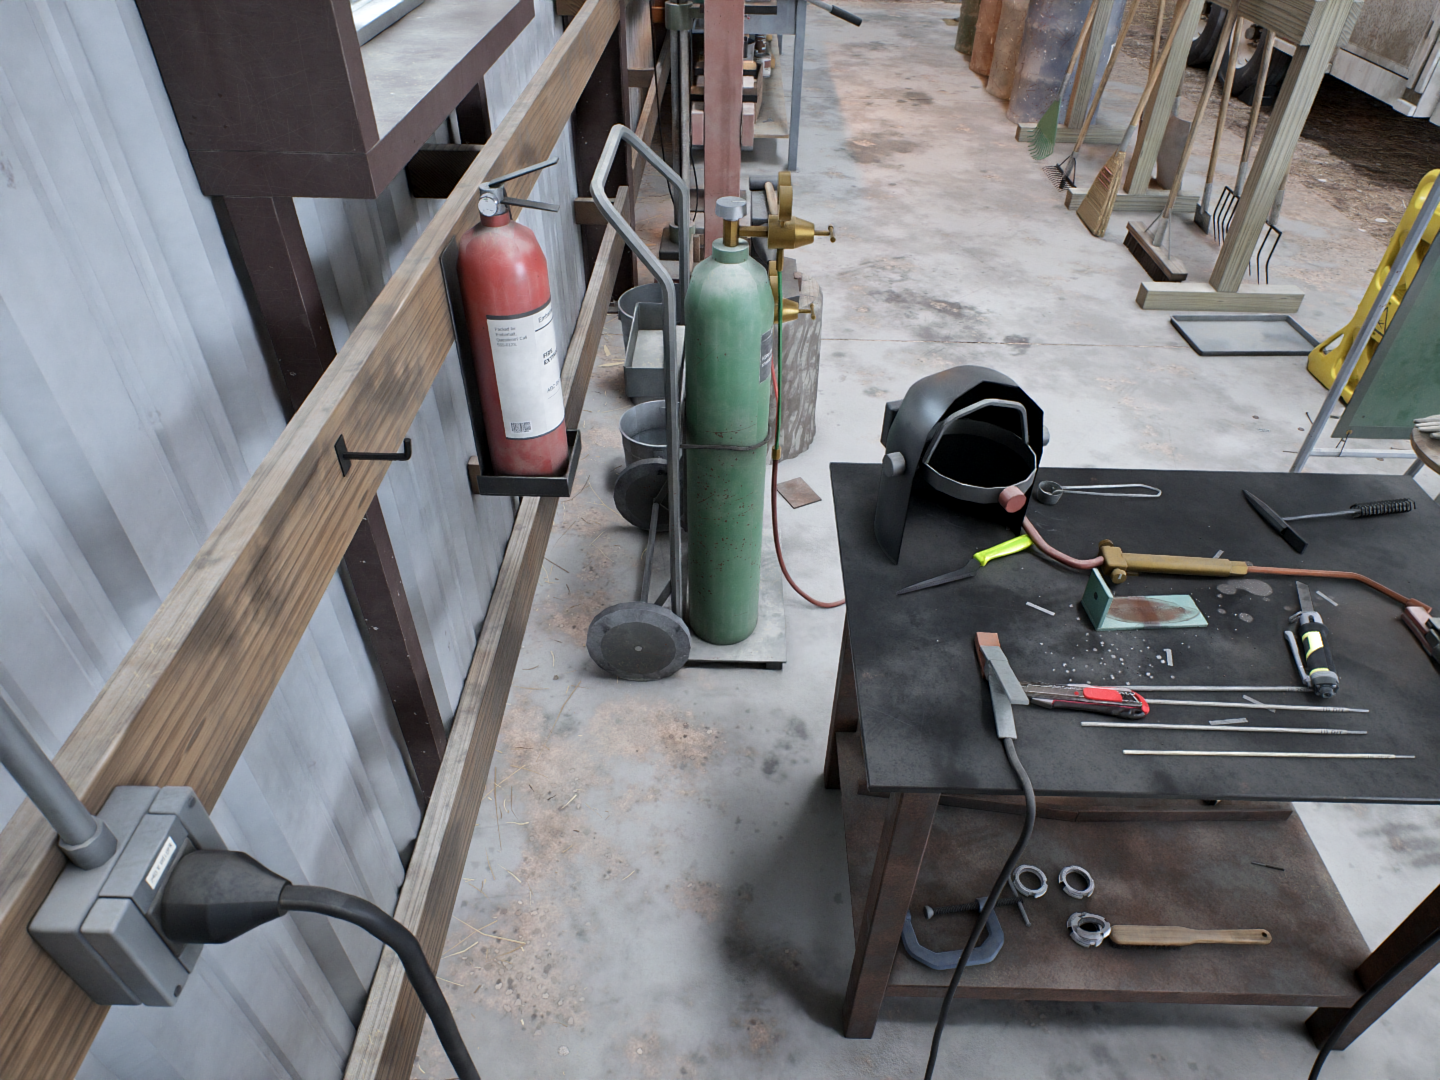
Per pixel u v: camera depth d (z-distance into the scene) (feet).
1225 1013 5.489
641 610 6.913
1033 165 17.500
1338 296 13.224
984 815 5.749
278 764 4.114
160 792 2.003
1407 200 16.363
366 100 3.303
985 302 12.889
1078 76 17.902
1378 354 7.727
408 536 5.717
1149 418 10.608
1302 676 3.920
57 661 2.739
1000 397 4.461
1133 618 4.212
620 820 6.433
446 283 4.227
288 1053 4.274
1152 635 4.164
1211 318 12.509
